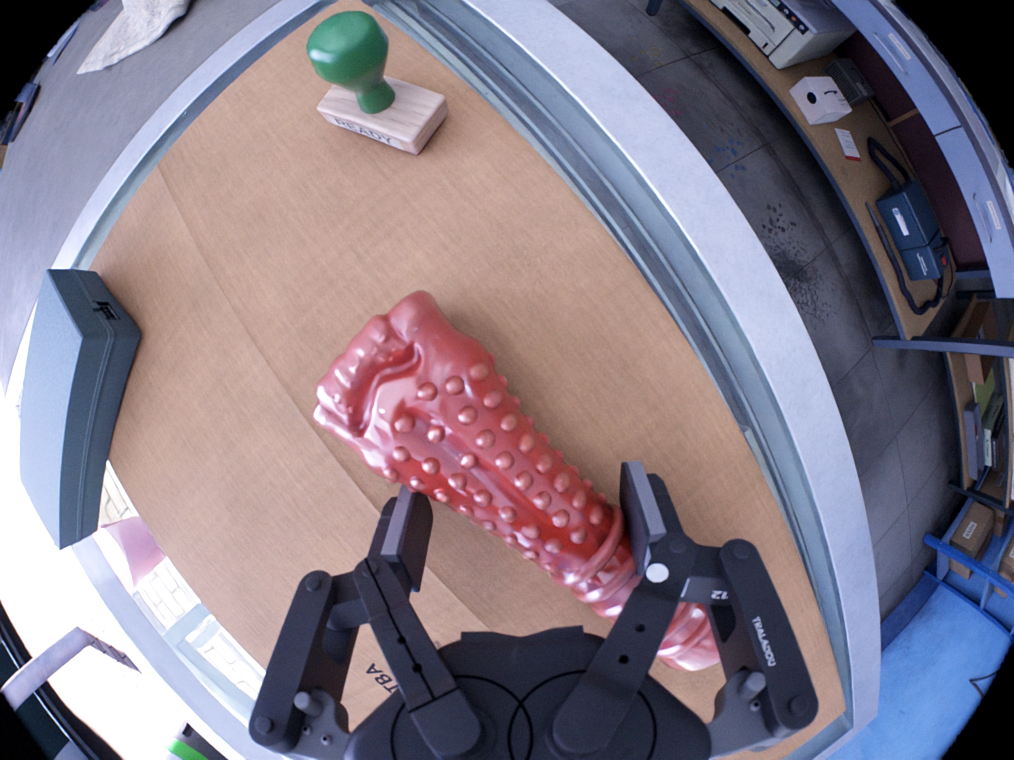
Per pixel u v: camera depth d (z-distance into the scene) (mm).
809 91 655
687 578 93
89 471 159
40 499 141
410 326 120
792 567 167
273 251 155
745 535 165
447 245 153
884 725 707
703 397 157
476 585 172
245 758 217
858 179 754
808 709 52
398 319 119
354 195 151
